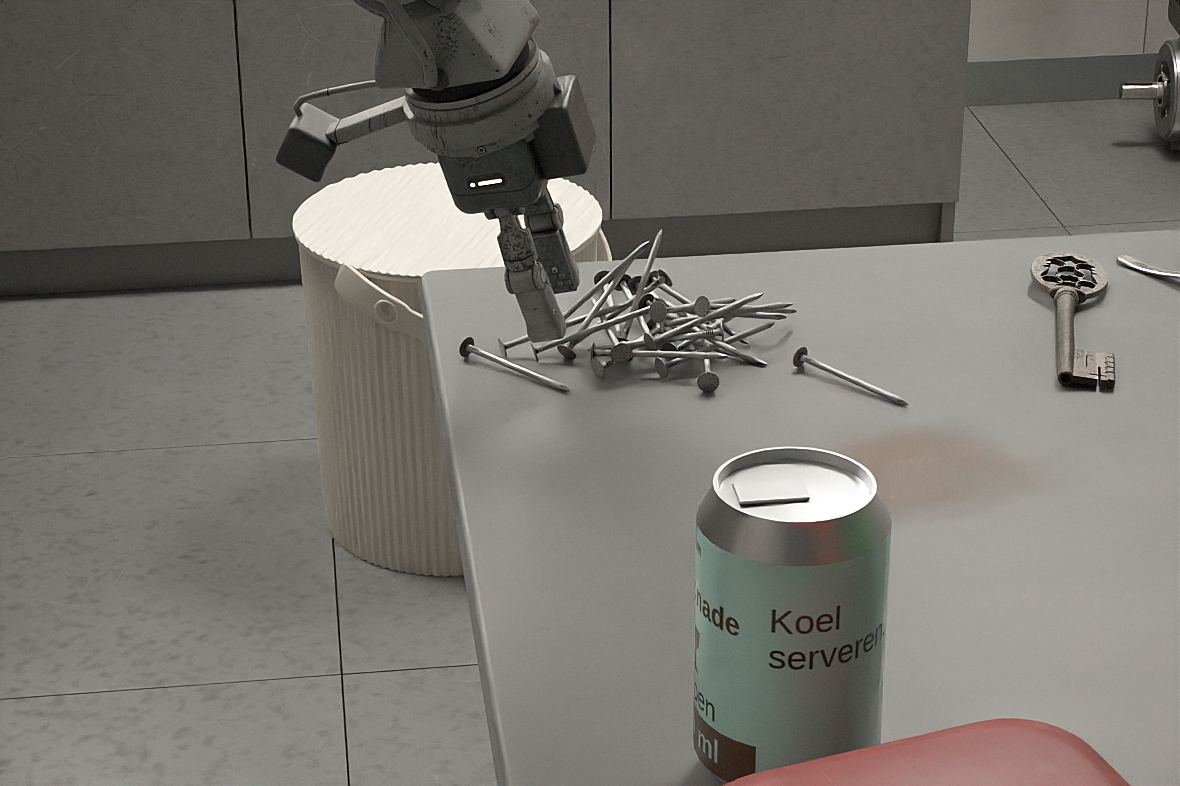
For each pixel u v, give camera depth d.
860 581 0.821
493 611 0.985
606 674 0.942
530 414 1.145
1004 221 3.356
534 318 1.157
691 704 0.922
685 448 1.112
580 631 0.970
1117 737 0.901
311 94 1.138
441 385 1.175
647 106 3.115
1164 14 3.762
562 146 1.110
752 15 3.081
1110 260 1.306
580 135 1.114
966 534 1.039
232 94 3.042
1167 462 1.097
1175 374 1.179
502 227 1.133
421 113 1.100
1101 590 0.996
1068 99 3.800
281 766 2.195
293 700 2.292
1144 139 3.644
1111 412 1.142
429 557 2.490
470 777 2.178
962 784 0.745
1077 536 1.037
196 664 2.350
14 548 2.557
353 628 2.407
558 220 1.180
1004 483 1.080
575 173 1.118
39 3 2.965
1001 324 1.233
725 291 1.273
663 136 3.135
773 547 0.811
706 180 3.167
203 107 3.044
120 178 3.070
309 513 2.620
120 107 3.032
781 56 3.109
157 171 3.072
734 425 1.133
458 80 1.080
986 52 3.753
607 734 0.905
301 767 2.194
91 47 2.995
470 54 1.071
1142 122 3.711
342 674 2.345
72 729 2.252
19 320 3.081
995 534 1.039
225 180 3.088
